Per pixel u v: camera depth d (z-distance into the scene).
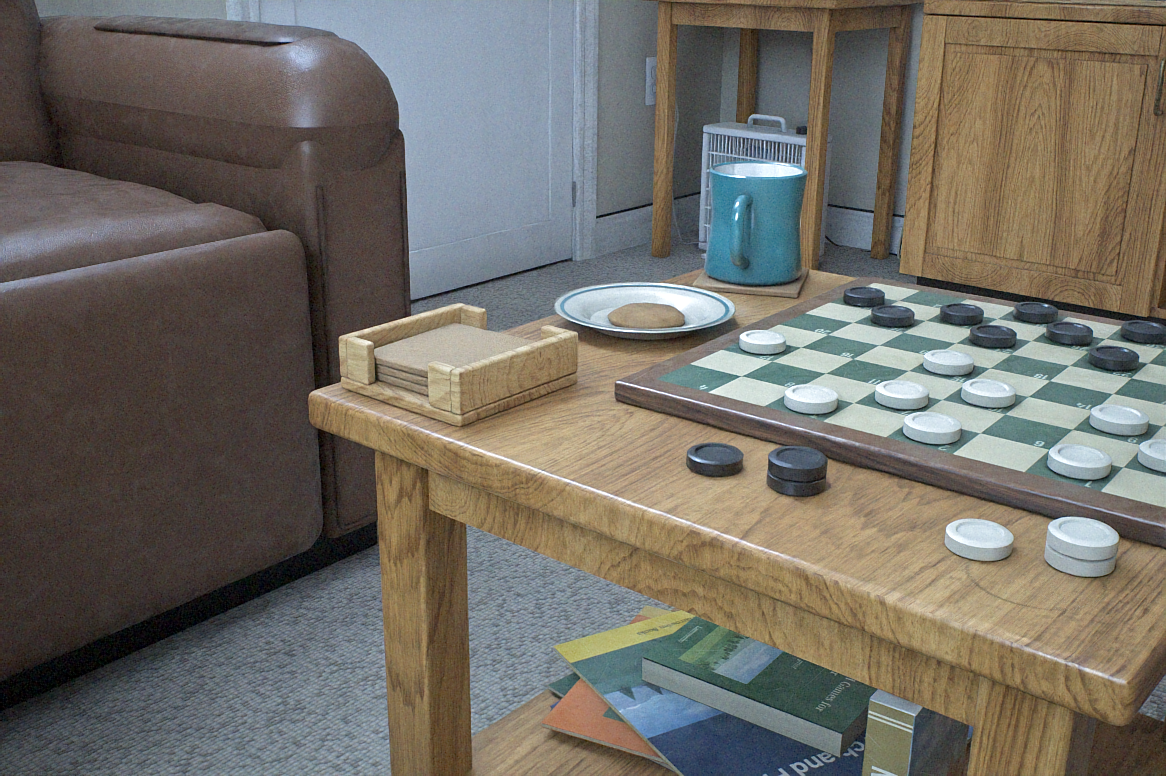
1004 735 0.583
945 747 0.736
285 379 1.285
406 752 0.905
